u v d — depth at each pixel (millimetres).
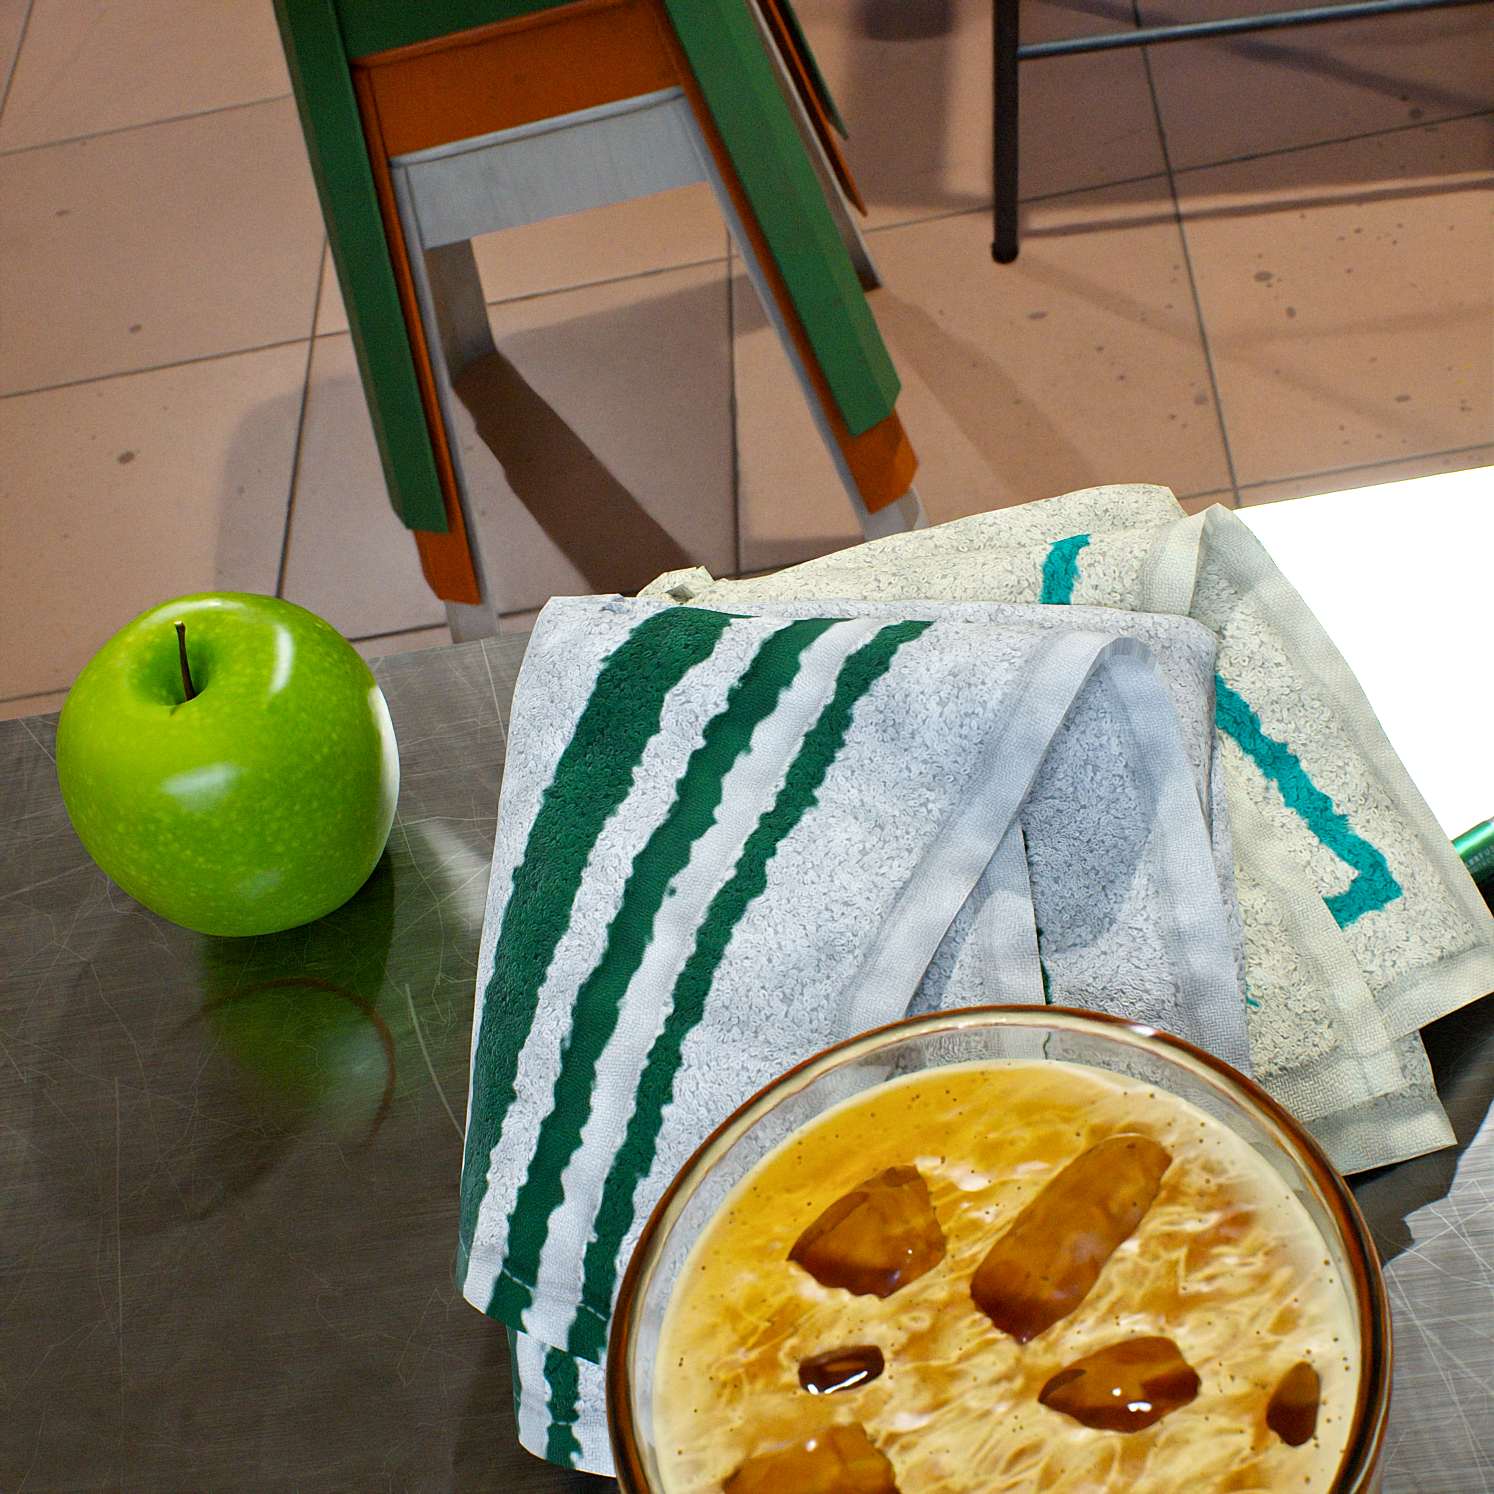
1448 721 581
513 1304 484
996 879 483
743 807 491
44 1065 609
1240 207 2160
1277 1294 372
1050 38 2369
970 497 2012
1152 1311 375
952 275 2187
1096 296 2129
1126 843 490
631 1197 473
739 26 1657
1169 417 2020
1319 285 2077
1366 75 2233
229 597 593
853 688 491
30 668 2130
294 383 2294
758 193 1715
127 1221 575
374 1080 584
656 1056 476
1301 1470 356
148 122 2620
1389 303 2046
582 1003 487
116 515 2232
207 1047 601
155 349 2372
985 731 481
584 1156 480
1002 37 2011
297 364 2310
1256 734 536
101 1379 550
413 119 1679
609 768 503
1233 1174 386
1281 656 541
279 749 565
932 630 495
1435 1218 505
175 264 2451
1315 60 2262
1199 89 2273
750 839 487
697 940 480
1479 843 543
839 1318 384
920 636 494
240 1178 575
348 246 1728
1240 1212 381
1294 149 2192
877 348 1838
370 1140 574
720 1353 385
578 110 1685
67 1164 589
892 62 2400
